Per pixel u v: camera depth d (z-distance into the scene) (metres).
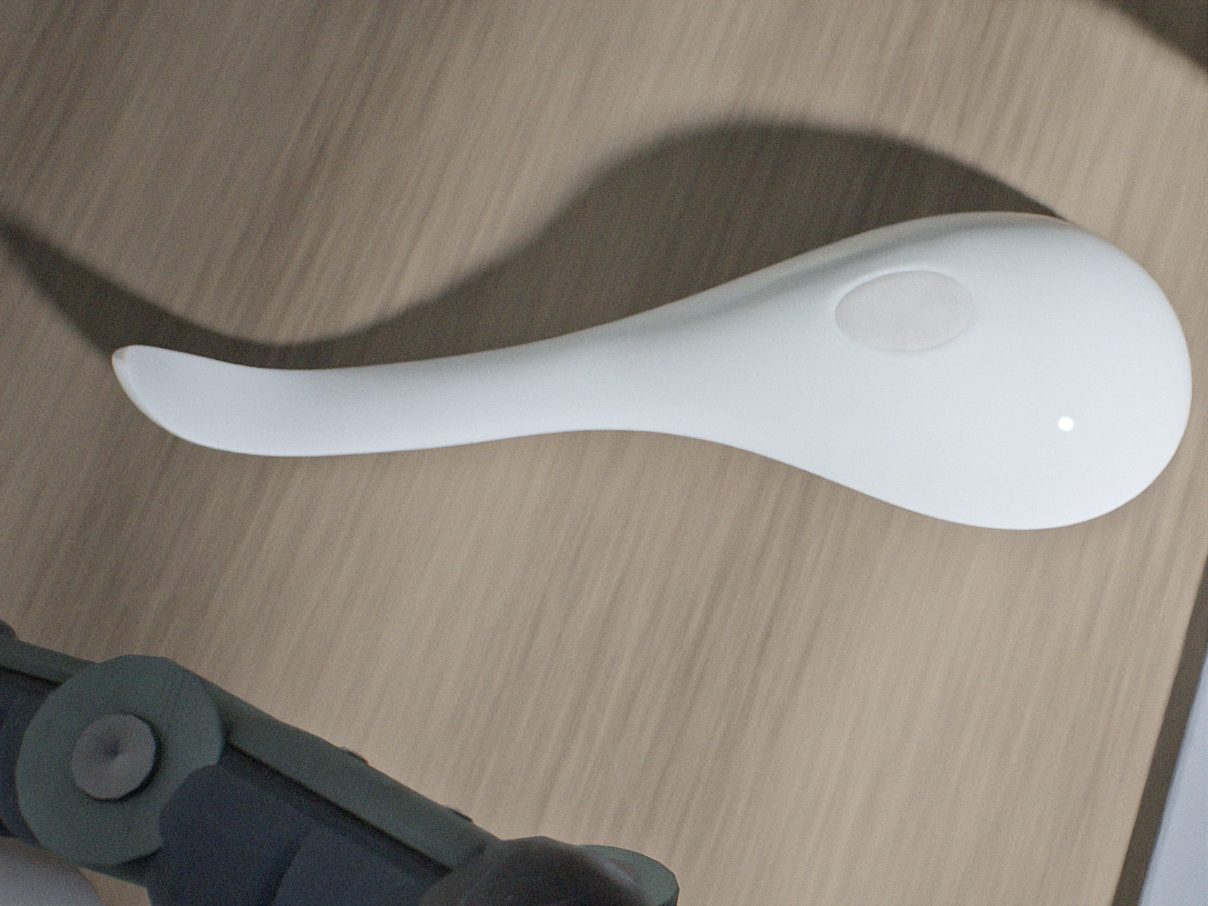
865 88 0.405
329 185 0.408
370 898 0.110
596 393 0.363
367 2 0.422
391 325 0.396
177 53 0.422
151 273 0.404
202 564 0.381
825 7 0.412
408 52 0.417
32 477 0.391
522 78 0.413
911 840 0.352
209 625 0.377
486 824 0.360
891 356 0.342
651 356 0.359
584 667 0.368
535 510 0.380
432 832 0.112
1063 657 0.361
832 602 0.368
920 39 0.408
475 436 0.374
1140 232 0.389
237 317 0.399
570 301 0.394
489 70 0.414
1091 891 0.347
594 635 0.370
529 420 0.369
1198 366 0.378
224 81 0.419
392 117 0.412
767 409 0.350
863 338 0.343
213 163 0.412
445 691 0.369
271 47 0.421
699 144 0.404
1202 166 0.393
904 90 0.404
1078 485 0.354
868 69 0.406
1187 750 0.350
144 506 0.387
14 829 0.118
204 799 0.113
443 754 0.365
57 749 0.115
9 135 0.419
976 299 0.344
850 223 0.395
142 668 0.117
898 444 0.347
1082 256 0.356
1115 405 0.351
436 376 0.376
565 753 0.363
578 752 0.363
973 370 0.342
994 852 0.350
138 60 0.422
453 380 0.374
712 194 0.400
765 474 0.378
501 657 0.370
